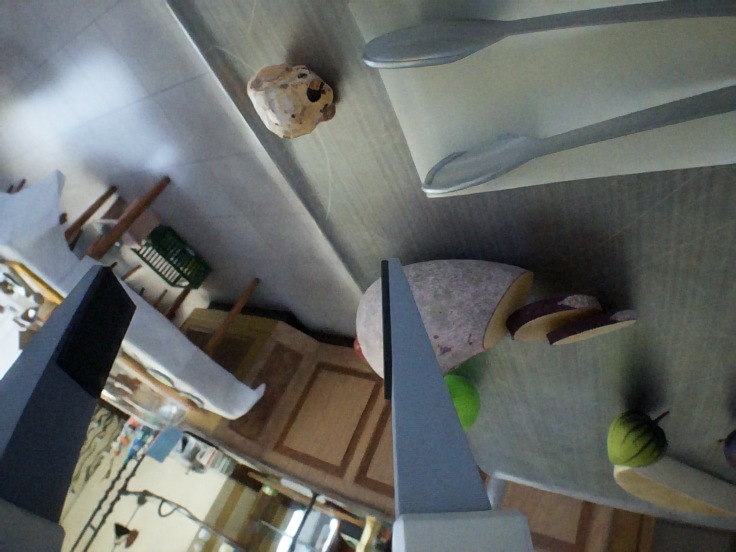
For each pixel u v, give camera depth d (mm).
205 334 2877
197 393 2059
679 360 265
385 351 98
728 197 169
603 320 220
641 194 187
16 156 2635
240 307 2440
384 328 102
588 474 498
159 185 2004
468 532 66
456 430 82
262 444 2316
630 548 2530
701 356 254
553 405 387
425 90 184
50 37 1555
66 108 1923
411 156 225
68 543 4059
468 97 179
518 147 179
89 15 1386
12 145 2525
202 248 2531
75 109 1899
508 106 175
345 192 268
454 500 73
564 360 320
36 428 88
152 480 4236
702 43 128
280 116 193
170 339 1919
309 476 2091
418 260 294
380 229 284
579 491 561
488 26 138
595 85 155
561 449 465
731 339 231
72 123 2009
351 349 2543
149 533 3801
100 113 1843
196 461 2578
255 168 1718
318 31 188
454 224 252
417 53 144
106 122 1882
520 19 137
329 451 2147
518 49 156
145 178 2145
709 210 178
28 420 86
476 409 384
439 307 229
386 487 1913
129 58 1489
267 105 192
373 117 214
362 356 2125
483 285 228
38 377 91
